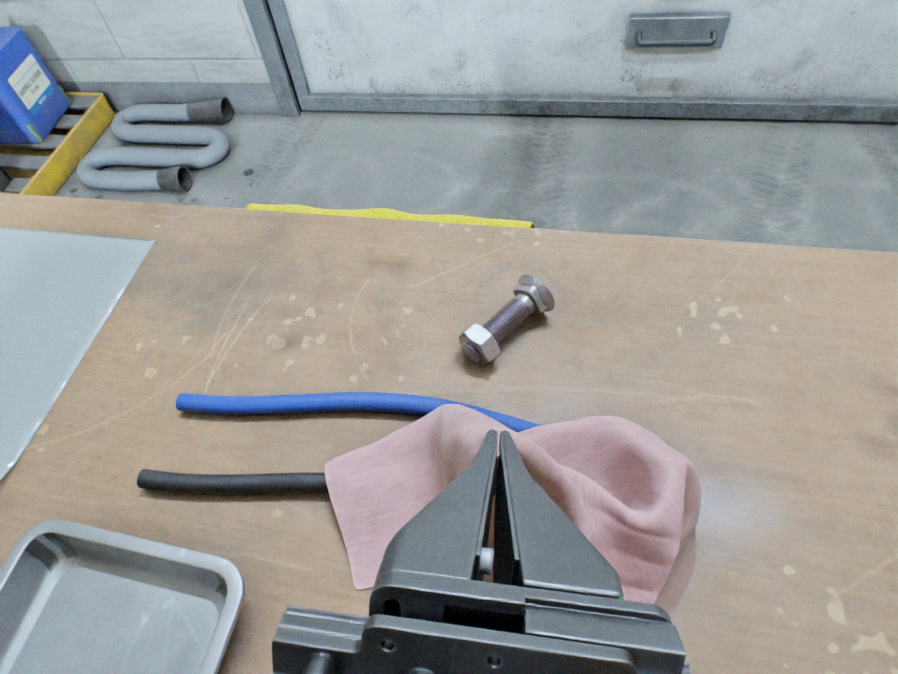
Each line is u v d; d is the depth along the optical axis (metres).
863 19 1.473
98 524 0.334
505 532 0.158
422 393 0.349
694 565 0.276
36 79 2.026
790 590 0.265
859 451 0.294
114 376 0.390
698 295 0.357
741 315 0.345
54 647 0.297
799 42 1.550
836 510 0.280
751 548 0.277
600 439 0.285
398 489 0.305
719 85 1.689
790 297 0.347
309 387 0.363
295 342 0.383
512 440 0.192
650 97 1.761
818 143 1.646
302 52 1.924
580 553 0.137
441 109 1.942
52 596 0.312
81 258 0.458
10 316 0.435
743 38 1.574
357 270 0.409
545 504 0.156
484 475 0.170
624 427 0.276
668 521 0.243
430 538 0.140
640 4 1.568
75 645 0.296
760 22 1.534
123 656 0.290
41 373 0.401
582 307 0.365
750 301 0.349
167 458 0.350
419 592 0.124
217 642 0.266
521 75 1.808
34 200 0.509
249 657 0.284
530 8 1.643
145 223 0.470
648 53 1.665
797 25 1.519
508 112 1.892
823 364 0.321
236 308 0.407
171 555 0.291
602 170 1.714
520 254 0.395
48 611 0.308
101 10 1.932
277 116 2.101
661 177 1.665
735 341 0.337
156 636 0.293
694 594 0.270
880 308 0.334
